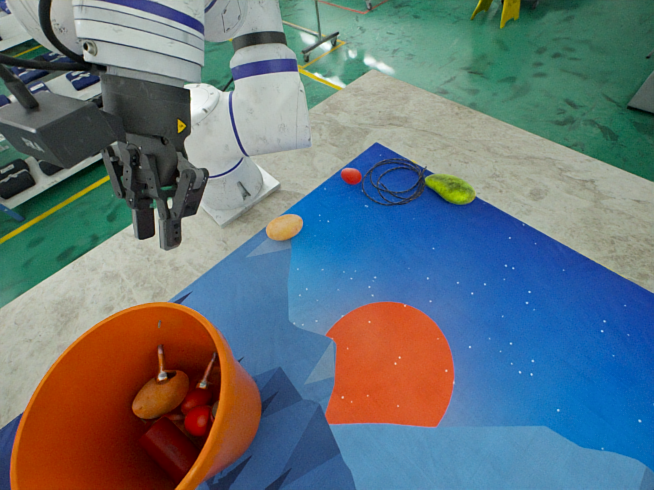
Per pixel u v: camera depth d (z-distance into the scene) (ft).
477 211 2.628
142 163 0.968
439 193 2.666
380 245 2.536
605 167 2.760
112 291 2.558
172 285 2.531
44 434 1.246
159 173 0.989
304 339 2.165
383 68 9.073
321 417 1.885
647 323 1.994
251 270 2.529
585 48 8.573
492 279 2.271
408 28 10.335
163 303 1.423
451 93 8.036
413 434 1.789
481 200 2.689
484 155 2.998
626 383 1.822
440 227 2.575
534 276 2.251
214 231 2.809
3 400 2.146
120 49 0.776
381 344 2.092
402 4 11.464
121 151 1.033
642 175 5.922
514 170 2.850
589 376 1.861
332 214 2.773
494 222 2.548
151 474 1.564
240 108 2.232
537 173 2.802
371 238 2.584
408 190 2.823
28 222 6.939
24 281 6.017
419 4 11.311
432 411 1.843
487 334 2.058
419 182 2.857
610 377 1.847
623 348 1.927
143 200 1.118
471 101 7.760
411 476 1.683
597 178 2.700
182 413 1.831
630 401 1.771
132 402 1.685
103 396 1.524
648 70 7.729
